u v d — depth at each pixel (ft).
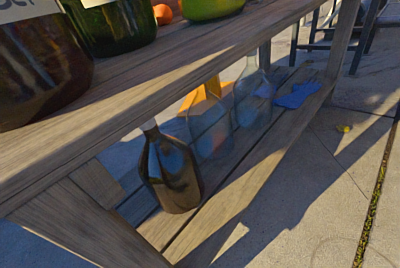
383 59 4.270
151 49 1.058
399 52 4.372
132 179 2.209
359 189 2.127
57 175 0.456
